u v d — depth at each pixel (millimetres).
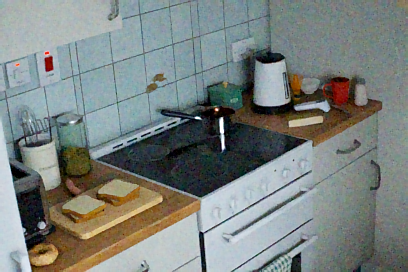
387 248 3114
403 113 2836
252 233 2398
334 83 2863
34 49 1935
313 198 2641
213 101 2909
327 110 2796
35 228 1953
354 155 2846
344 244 2946
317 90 3074
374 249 3170
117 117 2629
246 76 3132
